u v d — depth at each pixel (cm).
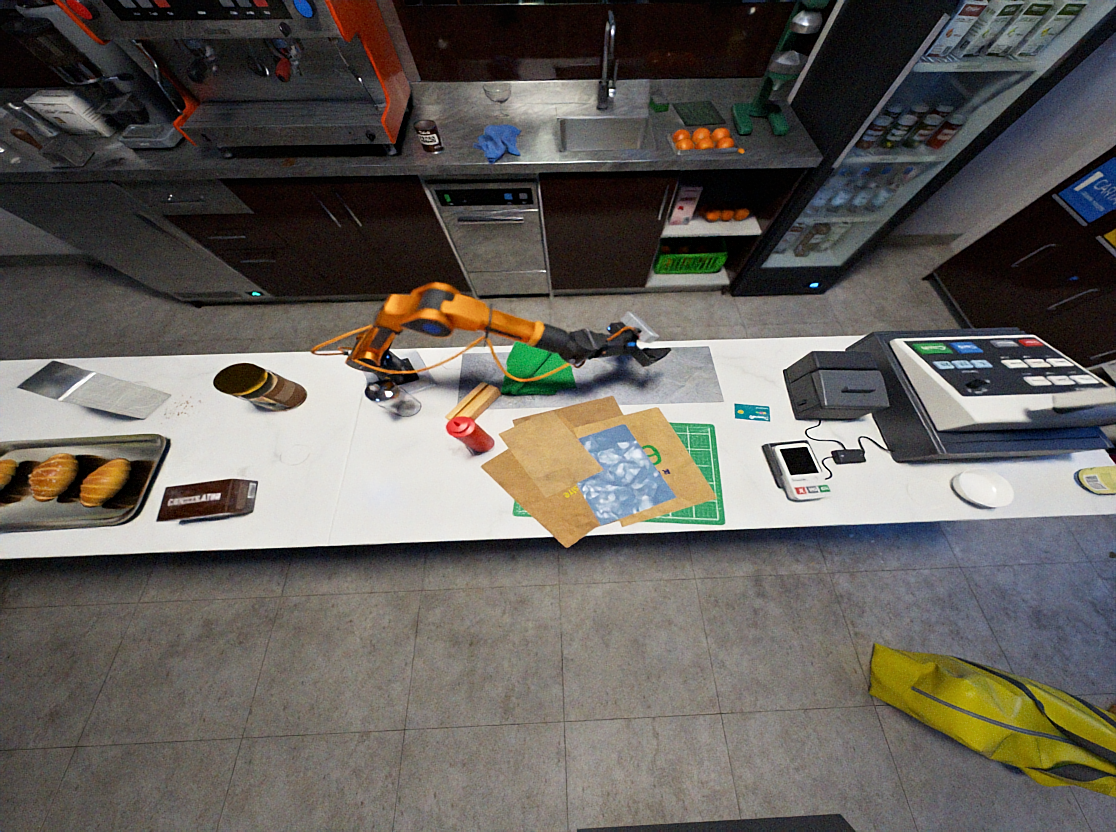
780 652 134.6
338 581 144.7
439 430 78.0
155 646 134.6
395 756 120.9
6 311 207.3
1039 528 155.2
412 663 132.6
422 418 79.3
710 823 113.3
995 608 141.4
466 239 164.4
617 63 128.8
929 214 210.8
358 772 119.1
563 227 158.0
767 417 79.7
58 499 70.6
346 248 165.3
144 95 122.5
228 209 142.6
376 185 134.8
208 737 122.9
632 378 84.0
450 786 117.6
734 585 144.7
